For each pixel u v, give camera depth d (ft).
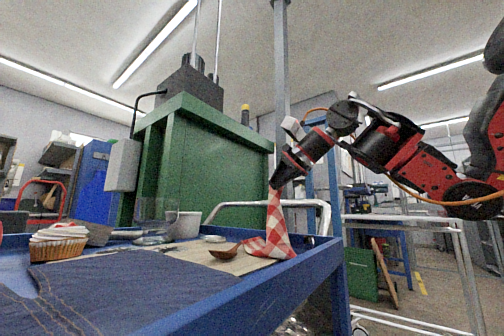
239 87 10.519
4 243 1.081
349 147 1.091
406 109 12.548
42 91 11.126
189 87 3.143
